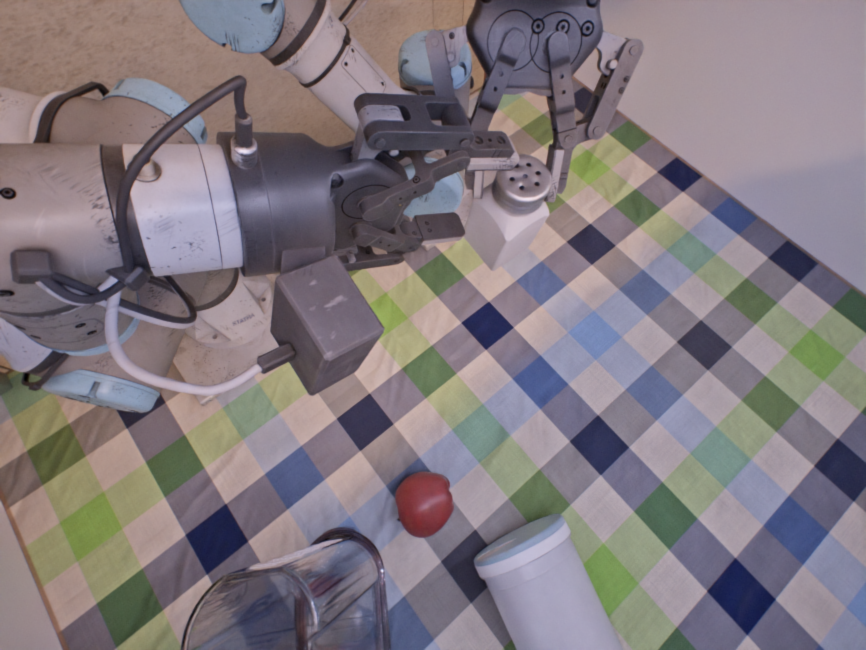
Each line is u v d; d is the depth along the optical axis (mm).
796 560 521
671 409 589
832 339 628
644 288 658
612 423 581
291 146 226
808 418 585
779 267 672
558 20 270
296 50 378
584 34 274
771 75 583
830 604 505
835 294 655
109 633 492
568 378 604
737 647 489
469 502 544
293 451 566
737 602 505
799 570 517
